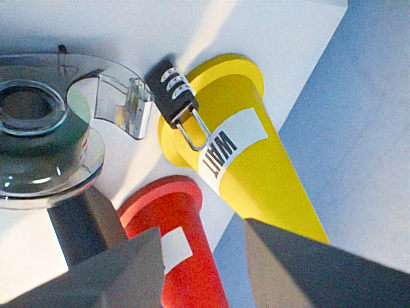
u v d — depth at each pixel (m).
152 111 0.300
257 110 0.298
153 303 0.081
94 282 0.060
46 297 0.057
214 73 0.297
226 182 0.286
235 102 0.294
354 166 0.376
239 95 0.298
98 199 0.301
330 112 0.391
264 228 0.079
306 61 0.360
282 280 0.060
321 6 0.327
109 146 0.299
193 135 0.298
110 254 0.073
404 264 0.350
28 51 0.226
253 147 0.281
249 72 0.316
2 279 0.330
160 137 0.313
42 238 0.324
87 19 0.231
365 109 0.365
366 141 0.366
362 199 0.373
